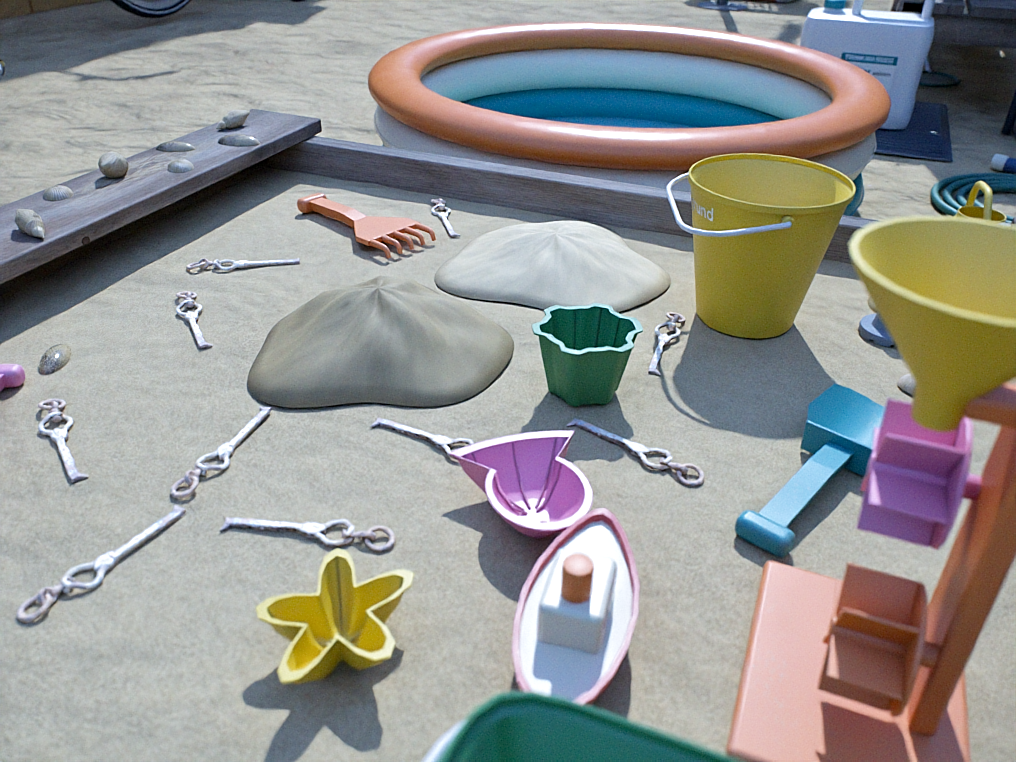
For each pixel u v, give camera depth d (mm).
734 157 945
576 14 3606
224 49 2873
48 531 652
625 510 682
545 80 2084
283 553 634
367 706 525
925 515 446
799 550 646
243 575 615
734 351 900
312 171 1338
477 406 801
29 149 1952
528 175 1207
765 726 503
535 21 3450
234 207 1213
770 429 780
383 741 506
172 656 553
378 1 3776
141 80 2500
